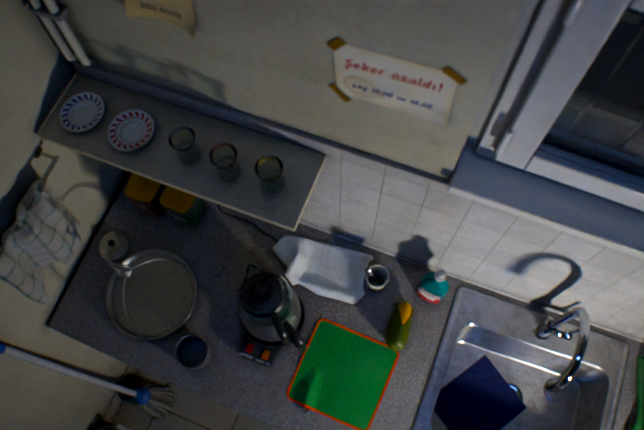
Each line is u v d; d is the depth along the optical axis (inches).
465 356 69.22
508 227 50.23
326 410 60.59
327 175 54.69
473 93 36.32
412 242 61.86
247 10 37.25
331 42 36.98
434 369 62.08
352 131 46.43
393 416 60.29
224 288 66.18
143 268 67.04
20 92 48.66
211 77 46.97
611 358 62.13
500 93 39.75
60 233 55.68
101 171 66.55
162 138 51.68
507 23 29.88
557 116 37.51
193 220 67.71
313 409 60.59
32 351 63.72
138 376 96.17
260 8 36.58
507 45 35.30
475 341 68.79
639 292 51.82
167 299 65.53
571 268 52.81
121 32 45.61
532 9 31.91
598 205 45.15
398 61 36.28
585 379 65.69
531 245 51.69
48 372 68.66
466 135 40.84
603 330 63.54
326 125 47.13
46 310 64.18
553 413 66.20
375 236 64.36
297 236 68.66
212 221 69.53
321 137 49.29
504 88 38.59
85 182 63.97
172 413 93.77
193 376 62.16
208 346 61.26
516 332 63.61
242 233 68.88
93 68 52.70
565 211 44.98
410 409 60.55
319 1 33.96
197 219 68.64
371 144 47.17
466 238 55.69
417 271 66.76
